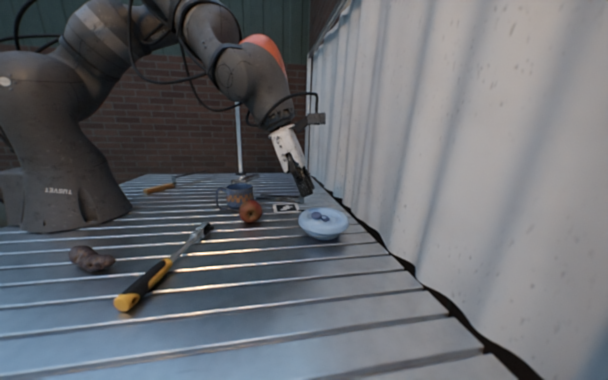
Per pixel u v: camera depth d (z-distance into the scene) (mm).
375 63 568
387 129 512
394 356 258
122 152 2235
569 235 210
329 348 266
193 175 1239
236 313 314
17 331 278
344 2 689
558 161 212
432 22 355
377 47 557
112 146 2206
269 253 469
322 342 273
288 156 474
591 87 190
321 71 1101
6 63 448
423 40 389
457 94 324
